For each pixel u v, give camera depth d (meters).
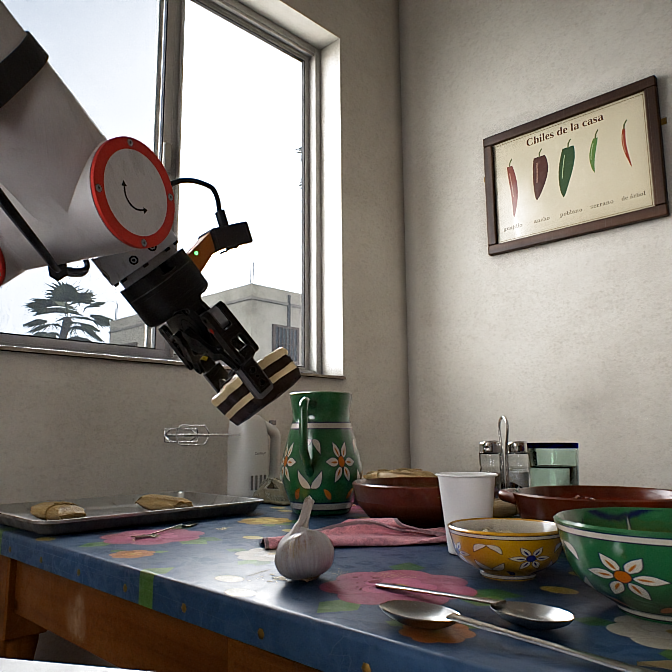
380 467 1.846
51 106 0.399
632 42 1.600
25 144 0.396
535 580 0.578
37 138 0.398
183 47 1.608
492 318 1.800
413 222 2.042
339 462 1.046
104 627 0.766
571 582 0.569
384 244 1.980
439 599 0.513
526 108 1.794
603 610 0.478
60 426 1.203
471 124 1.922
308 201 1.922
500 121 1.851
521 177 1.772
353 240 1.876
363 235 1.911
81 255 0.466
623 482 1.503
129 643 0.722
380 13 2.107
